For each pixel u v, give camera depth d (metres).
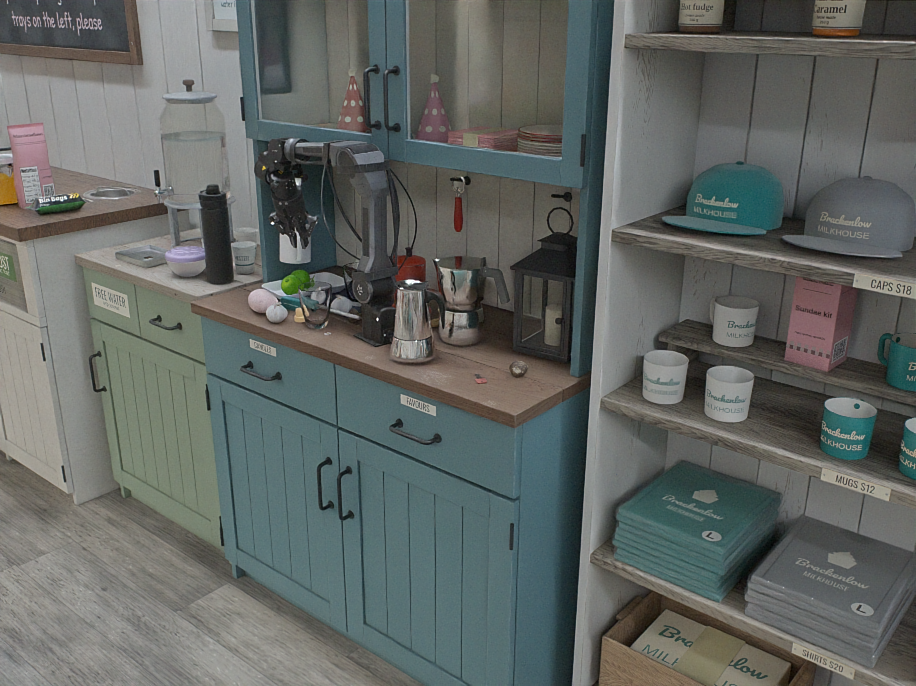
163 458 2.810
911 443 1.478
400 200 2.442
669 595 1.818
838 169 1.684
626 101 1.609
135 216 2.953
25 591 2.616
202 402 2.555
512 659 1.964
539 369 1.933
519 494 1.824
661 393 1.756
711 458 2.029
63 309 2.855
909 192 1.616
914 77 1.561
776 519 1.964
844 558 1.751
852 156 1.662
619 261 1.726
